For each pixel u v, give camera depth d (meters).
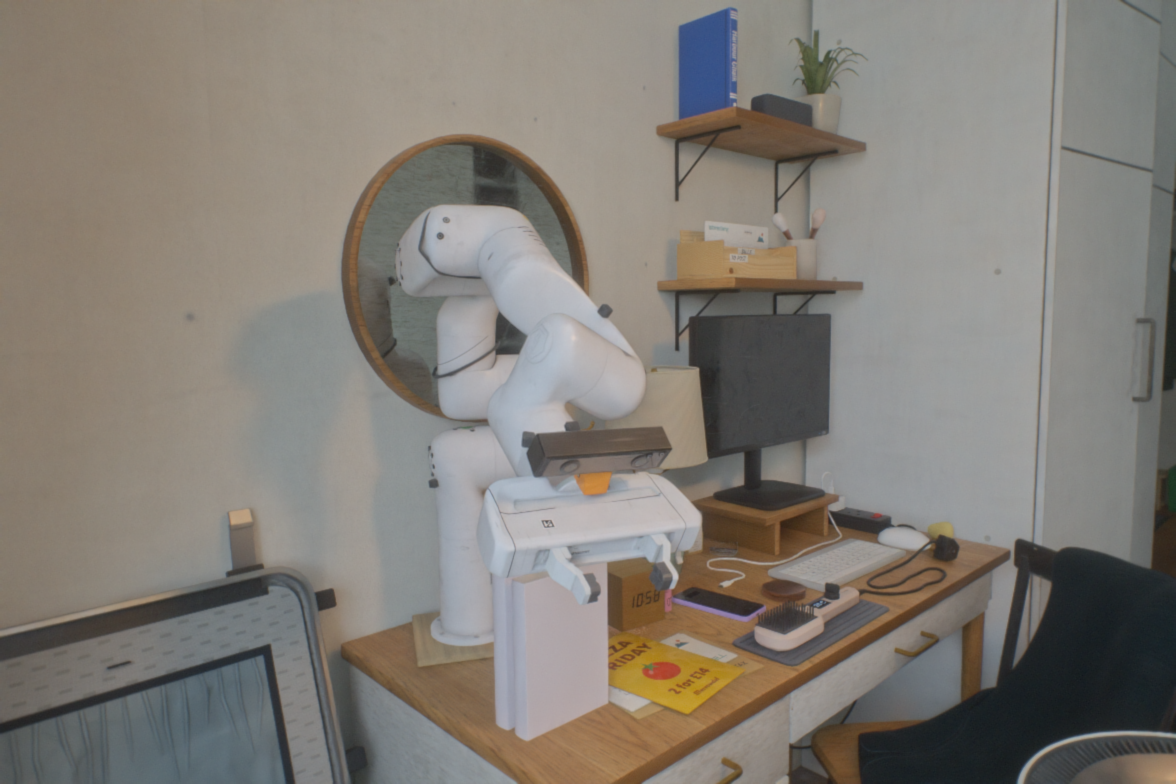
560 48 1.425
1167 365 4.697
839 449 1.965
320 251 1.143
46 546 0.937
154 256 0.996
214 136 1.035
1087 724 1.188
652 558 0.670
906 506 1.847
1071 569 1.341
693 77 1.589
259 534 1.109
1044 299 1.603
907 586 1.385
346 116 1.157
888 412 1.862
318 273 1.143
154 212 0.992
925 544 1.486
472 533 1.135
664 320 1.666
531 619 0.892
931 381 1.780
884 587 1.372
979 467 1.717
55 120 0.916
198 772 0.963
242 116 1.057
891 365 1.847
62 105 0.919
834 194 1.921
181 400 1.028
